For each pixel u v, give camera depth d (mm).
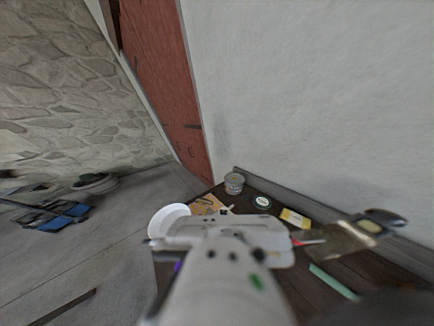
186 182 1793
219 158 697
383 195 212
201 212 432
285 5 174
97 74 1294
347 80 170
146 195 1570
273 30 200
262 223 150
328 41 163
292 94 231
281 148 322
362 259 262
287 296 221
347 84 172
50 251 960
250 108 326
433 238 194
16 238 1110
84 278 767
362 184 227
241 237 125
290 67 210
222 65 316
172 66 566
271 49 216
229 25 247
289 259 110
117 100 1522
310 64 189
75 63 1167
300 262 267
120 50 1040
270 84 251
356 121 186
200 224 158
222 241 88
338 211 291
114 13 695
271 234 115
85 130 1504
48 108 1227
